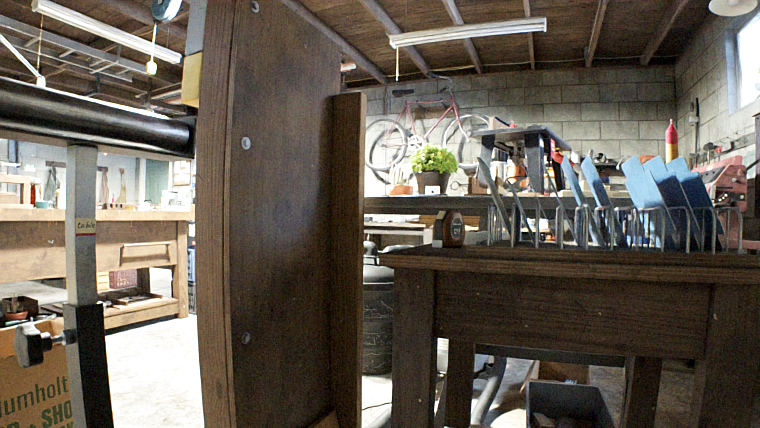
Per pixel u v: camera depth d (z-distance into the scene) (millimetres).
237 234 760
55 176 5284
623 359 892
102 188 6054
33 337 361
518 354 999
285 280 911
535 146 1751
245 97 763
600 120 3809
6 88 330
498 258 533
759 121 1968
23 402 753
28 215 1876
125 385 1715
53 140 386
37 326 1003
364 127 1083
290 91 903
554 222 4024
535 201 956
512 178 2018
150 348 2267
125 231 2552
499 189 1052
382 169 4393
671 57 3604
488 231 547
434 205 1060
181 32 3298
